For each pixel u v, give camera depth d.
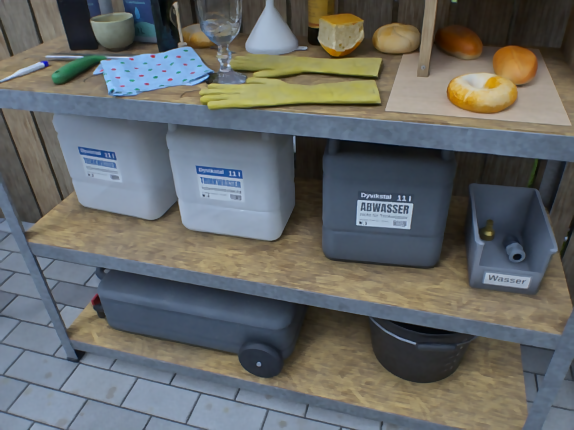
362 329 1.407
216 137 1.045
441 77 0.909
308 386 1.257
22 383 1.414
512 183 1.300
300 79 0.931
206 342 1.315
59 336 1.419
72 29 1.122
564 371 0.956
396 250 1.048
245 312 1.236
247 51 1.093
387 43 1.019
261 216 1.123
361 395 1.229
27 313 1.646
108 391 1.382
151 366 1.375
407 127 0.770
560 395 1.320
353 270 1.078
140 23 1.152
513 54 0.859
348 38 0.996
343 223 1.033
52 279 1.793
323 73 0.942
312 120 0.810
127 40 1.113
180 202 1.175
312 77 0.938
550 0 1.044
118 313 1.347
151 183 1.197
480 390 1.228
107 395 1.372
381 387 1.246
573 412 1.277
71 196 1.375
